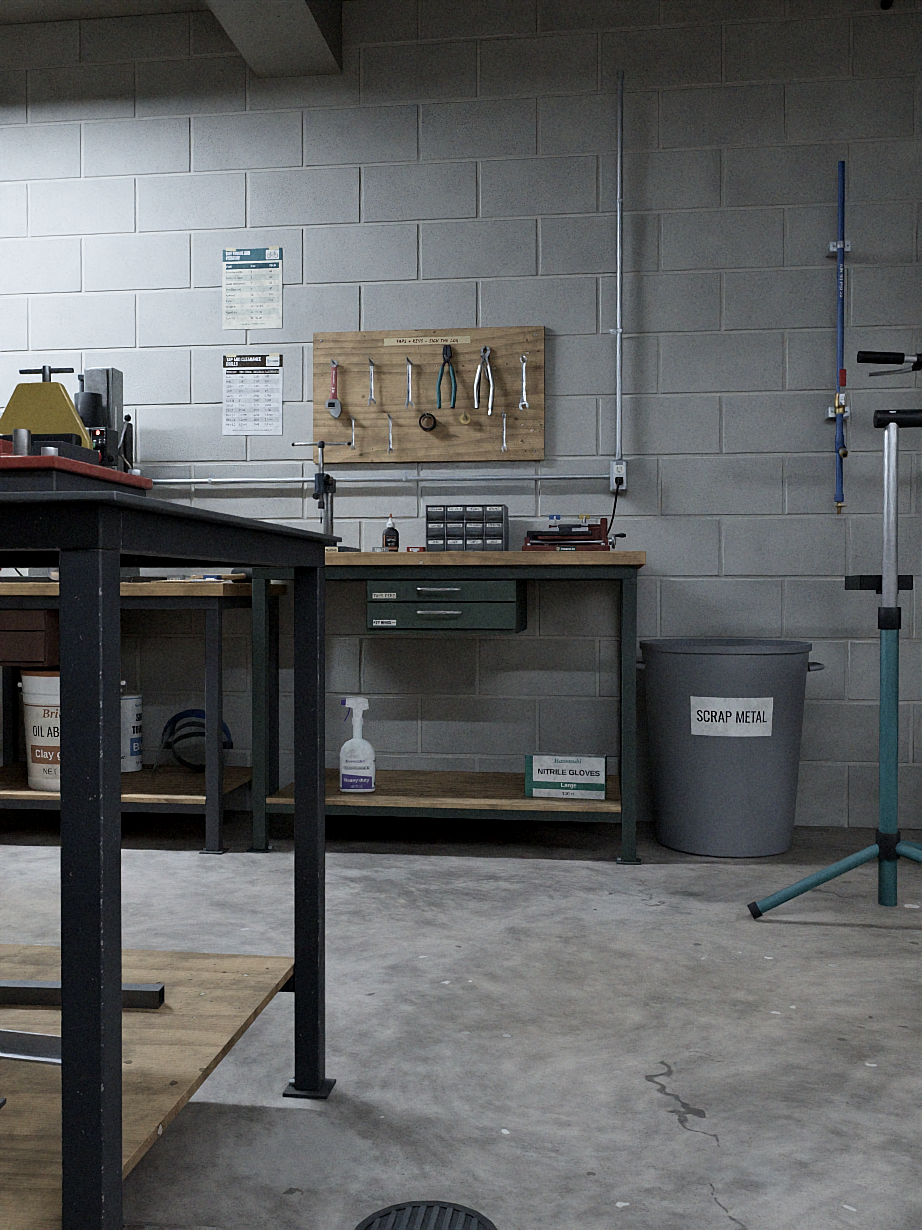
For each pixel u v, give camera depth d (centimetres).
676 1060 181.1
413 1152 151.3
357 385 376.8
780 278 359.9
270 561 143.2
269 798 325.7
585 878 296.0
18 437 103.2
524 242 370.5
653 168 364.6
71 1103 96.3
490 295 372.3
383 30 375.6
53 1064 133.0
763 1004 205.8
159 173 386.9
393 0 375.0
